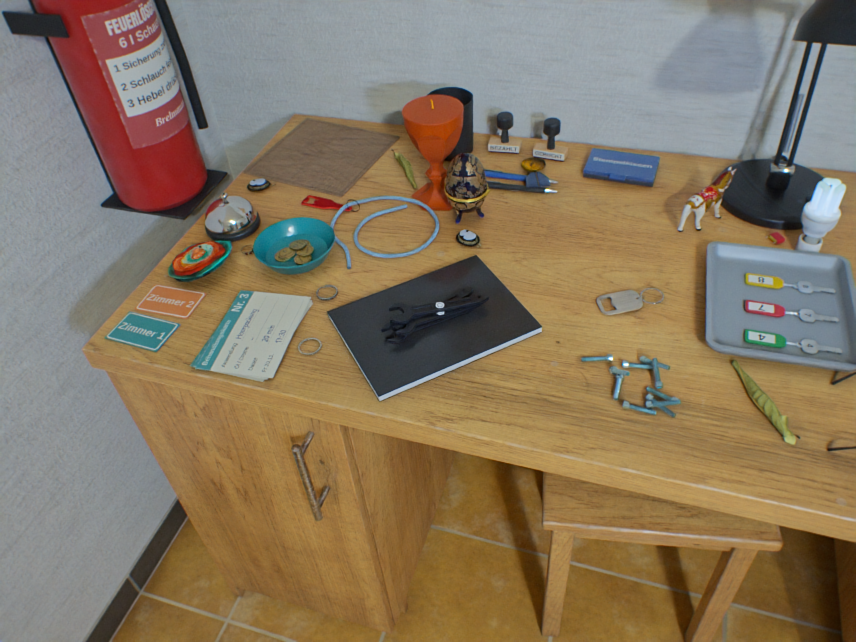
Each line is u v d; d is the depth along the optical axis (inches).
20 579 46.14
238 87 55.01
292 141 50.86
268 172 48.07
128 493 55.31
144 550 58.26
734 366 32.92
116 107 40.71
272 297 38.50
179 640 55.62
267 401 34.64
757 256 37.98
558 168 46.19
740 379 32.57
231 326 36.99
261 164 48.88
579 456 30.14
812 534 58.51
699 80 43.76
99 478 51.80
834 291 35.98
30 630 47.76
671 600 55.36
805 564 56.72
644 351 34.20
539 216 42.57
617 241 40.38
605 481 30.48
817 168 44.29
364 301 37.55
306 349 35.79
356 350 34.99
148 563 58.97
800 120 39.47
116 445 52.98
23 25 37.93
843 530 27.80
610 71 45.10
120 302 50.74
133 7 38.38
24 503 45.37
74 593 51.32
